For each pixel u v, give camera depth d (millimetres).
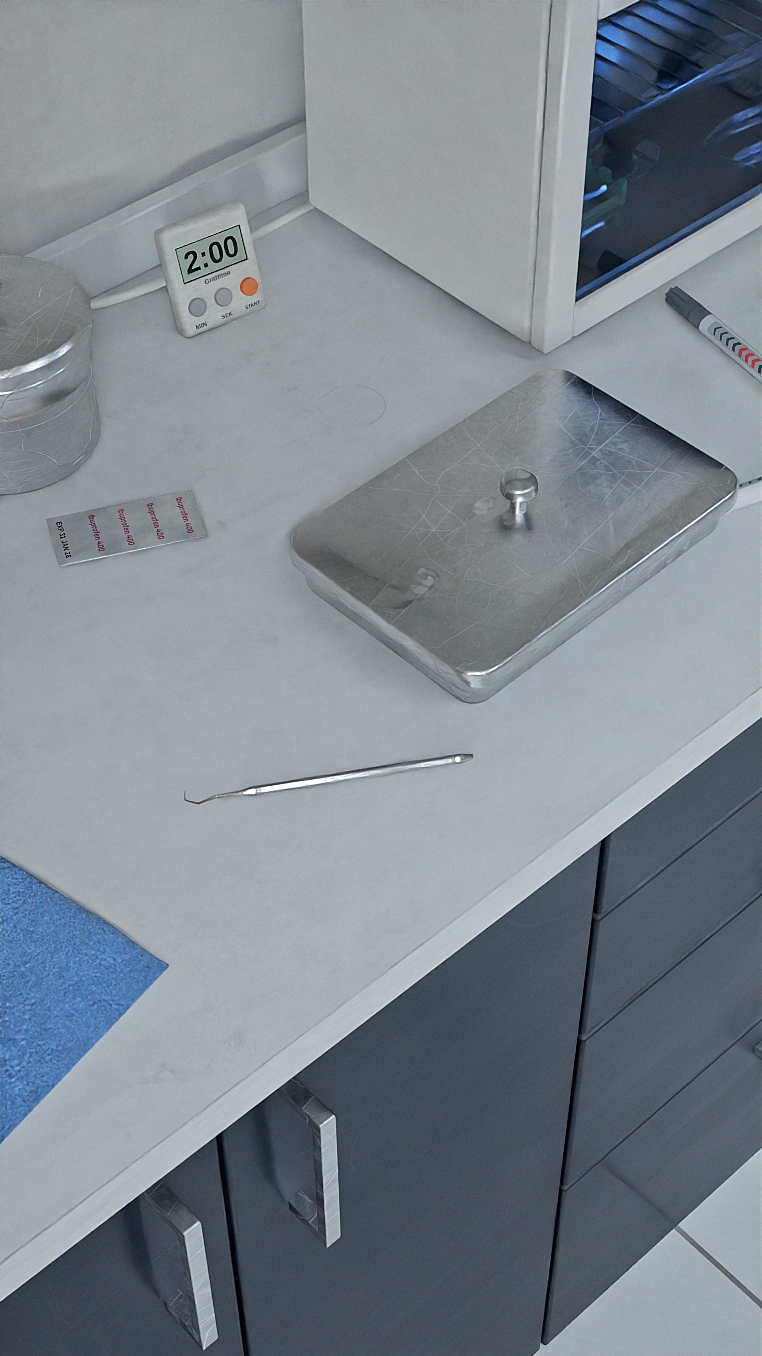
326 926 1066
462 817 1117
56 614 1225
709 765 1265
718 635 1212
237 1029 1023
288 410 1356
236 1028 1023
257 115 1492
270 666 1195
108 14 1344
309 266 1467
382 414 1353
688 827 1298
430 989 1164
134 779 1136
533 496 1215
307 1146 1167
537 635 1159
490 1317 1589
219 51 1430
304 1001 1034
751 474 1311
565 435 1278
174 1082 1002
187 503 1286
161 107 1422
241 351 1400
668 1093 1580
